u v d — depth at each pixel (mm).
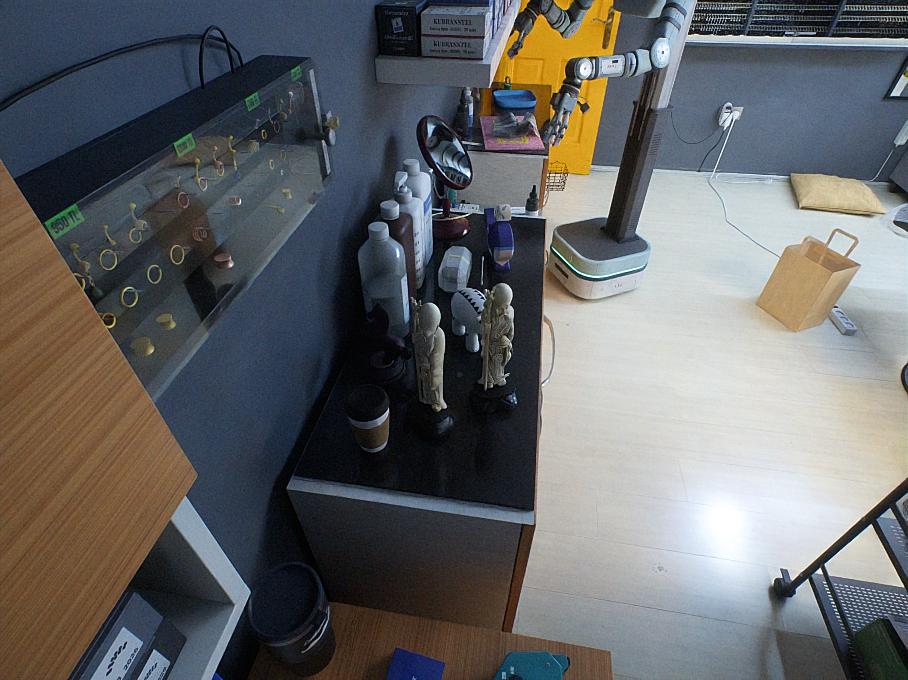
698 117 3594
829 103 3417
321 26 735
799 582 1437
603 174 3885
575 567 1580
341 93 835
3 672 153
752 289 2728
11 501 148
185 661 302
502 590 843
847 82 3324
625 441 1951
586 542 1642
